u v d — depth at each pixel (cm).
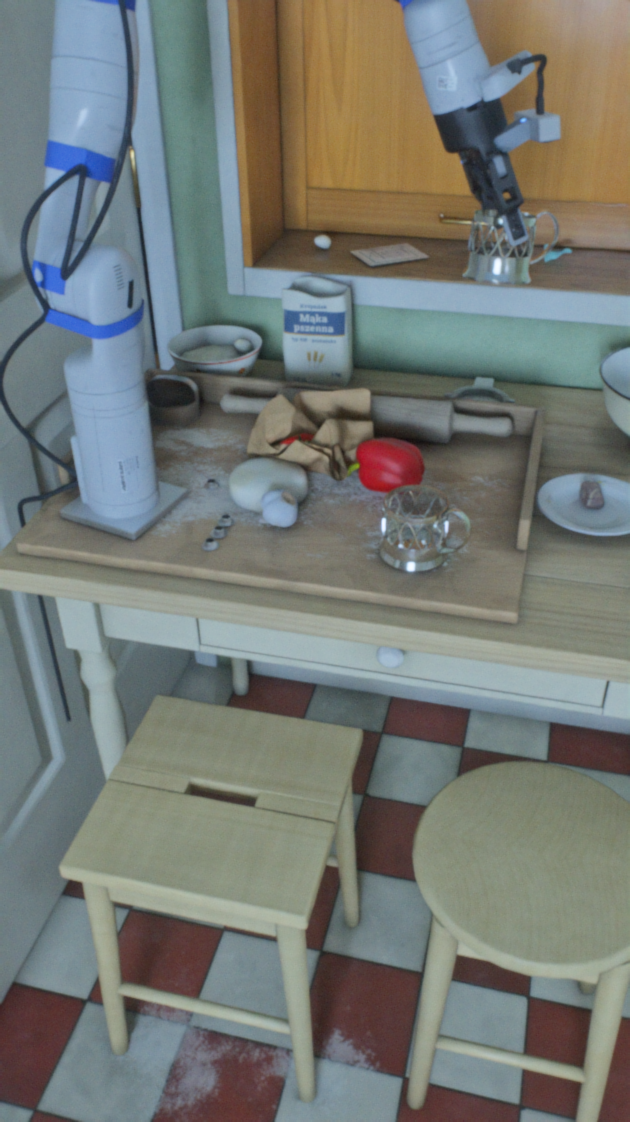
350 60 157.5
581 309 150.2
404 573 112.4
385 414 136.2
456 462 134.0
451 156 162.1
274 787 128.0
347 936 159.6
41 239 104.6
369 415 135.2
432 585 110.4
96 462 116.2
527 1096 138.3
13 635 140.0
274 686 209.8
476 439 139.5
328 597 111.3
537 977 153.3
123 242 156.3
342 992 151.5
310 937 159.5
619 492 127.2
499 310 153.4
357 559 114.8
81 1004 150.2
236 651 124.8
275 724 137.6
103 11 96.9
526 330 155.7
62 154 101.2
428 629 106.4
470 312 154.8
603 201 160.4
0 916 145.8
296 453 125.4
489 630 106.2
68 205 104.7
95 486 118.6
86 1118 136.3
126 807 125.4
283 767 130.9
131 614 125.6
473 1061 142.4
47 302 106.0
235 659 201.4
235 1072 141.4
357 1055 143.3
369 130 162.9
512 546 116.8
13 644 140.0
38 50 125.9
